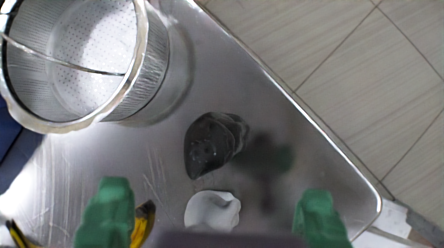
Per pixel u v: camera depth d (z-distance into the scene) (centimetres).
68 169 33.6
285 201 30.6
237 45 31.0
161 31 29.6
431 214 97.4
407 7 97.3
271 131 30.7
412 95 98.0
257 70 30.7
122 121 32.7
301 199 16.7
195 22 31.4
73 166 33.6
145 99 30.7
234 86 31.1
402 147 98.8
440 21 95.5
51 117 27.4
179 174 31.9
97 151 33.1
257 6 104.5
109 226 13.1
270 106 30.6
